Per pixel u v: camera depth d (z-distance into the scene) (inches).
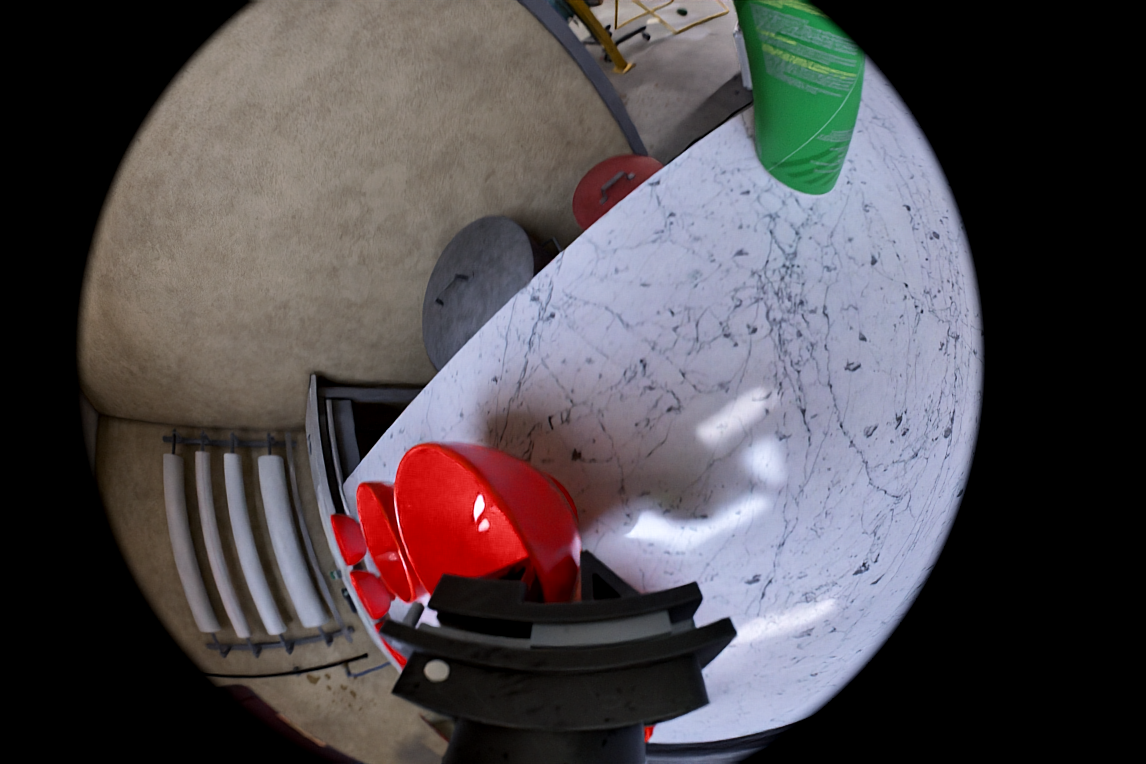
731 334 4.63
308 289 24.35
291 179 13.31
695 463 4.88
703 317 5.06
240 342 22.22
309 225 18.38
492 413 8.98
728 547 3.90
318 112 9.83
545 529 3.84
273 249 17.42
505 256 21.07
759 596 2.85
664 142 32.82
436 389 11.36
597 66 14.44
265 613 13.09
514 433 8.28
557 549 3.71
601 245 6.82
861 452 2.11
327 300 27.42
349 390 41.06
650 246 5.92
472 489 7.76
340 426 36.08
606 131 22.91
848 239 2.38
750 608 2.85
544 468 7.45
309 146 11.96
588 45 43.12
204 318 15.25
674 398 5.39
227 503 23.45
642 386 5.90
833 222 2.61
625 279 6.34
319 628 20.00
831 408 2.89
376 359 42.85
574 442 6.92
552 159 24.92
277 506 30.15
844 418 2.61
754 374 4.24
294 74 5.23
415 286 33.69
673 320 5.52
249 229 13.69
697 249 5.14
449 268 25.91
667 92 30.60
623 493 5.87
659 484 5.34
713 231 4.85
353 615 29.75
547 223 33.91
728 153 4.27
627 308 6.28
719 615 3.34
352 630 26.13
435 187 22.80
